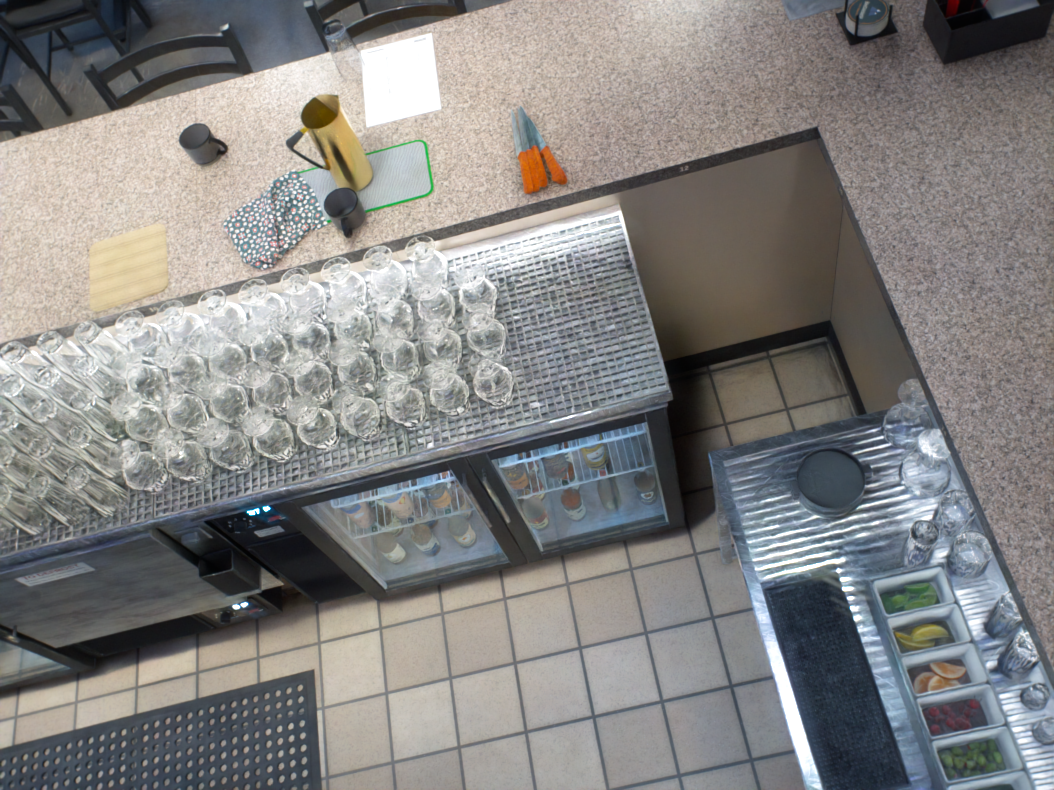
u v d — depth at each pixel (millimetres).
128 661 3342
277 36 4674
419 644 3177
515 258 2625
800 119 2503
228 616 3158
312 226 2631
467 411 2436
